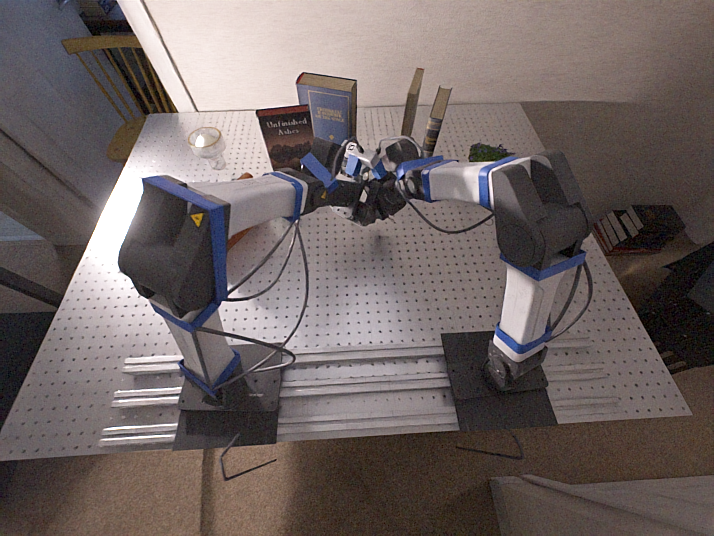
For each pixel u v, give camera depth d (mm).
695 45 1075
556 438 1384
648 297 1742
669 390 643
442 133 1066
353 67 1073
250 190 366
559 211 352
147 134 1054
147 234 302
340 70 1080
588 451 1359
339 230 850
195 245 288
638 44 1060
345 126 868
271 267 789
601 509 824
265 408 579
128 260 307
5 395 1250
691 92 1234
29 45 1435
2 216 2015
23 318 1417
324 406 623
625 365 668
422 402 628
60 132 1584
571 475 1314
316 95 808
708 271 1339
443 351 651
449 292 755
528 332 446
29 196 1517
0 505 1254
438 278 775
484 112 1128
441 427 605
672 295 1394
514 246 368
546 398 600
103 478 1301
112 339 691
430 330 706
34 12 1461
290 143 852
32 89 1449
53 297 1338
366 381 620
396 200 671
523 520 1069
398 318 720
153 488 1284
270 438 563
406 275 779
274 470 1317
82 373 654
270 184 408
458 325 712
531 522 1021
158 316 720
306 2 904
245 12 917
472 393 595
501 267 792
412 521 1233
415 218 873
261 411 586
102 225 855
